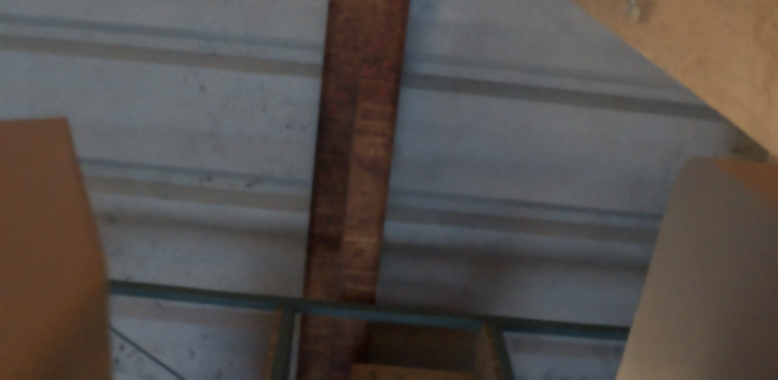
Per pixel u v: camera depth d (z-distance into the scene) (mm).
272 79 1980
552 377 2237
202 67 1971
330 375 1998
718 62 756
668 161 2049
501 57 1969
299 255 2119
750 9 699
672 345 54
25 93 1986
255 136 2024
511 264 2135
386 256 2122
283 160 2042
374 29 1742
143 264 2130
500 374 1718
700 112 2026
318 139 2011
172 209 2080
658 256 58
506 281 2145
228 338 2190
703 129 2023
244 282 2142
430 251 2123
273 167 2047
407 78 2002
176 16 1932
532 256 2125
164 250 2114
